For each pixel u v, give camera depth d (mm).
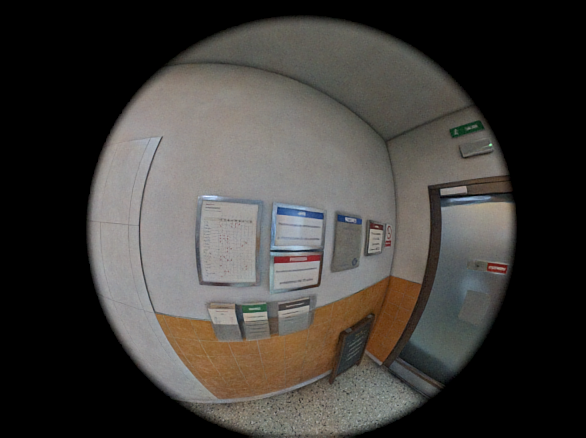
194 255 294
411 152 672
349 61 223
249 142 360
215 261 318
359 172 637
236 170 351
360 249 644
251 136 360
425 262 605
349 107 623
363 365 645
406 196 799
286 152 430
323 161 512
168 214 243
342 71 309
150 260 200
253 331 349
